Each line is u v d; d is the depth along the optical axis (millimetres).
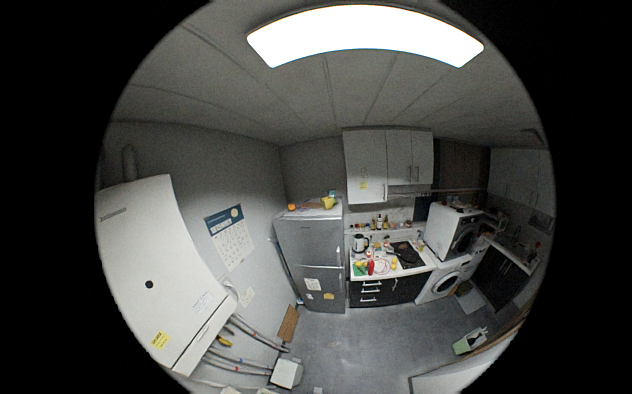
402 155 923
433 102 380
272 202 1161
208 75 142
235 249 641
